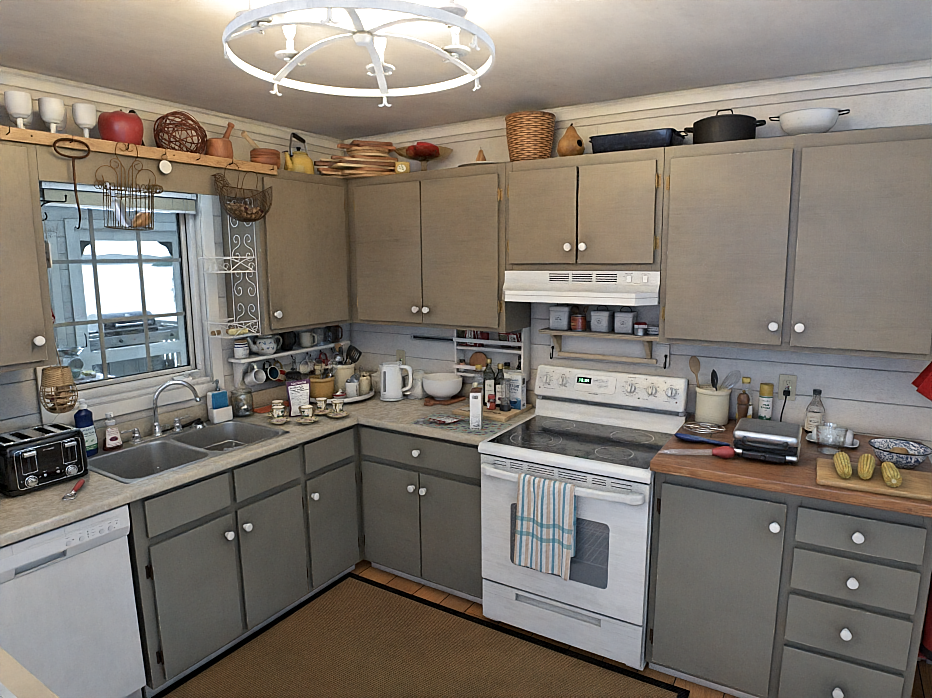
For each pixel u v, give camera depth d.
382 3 1.197
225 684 2.378
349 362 3.702
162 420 2.827
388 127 3.381
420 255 3.167
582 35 1.987
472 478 2.809
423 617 2.847
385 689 2.357
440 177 3.058
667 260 2.498
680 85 2.569
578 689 2.346
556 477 2.455
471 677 2.425
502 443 2.614
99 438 2.575
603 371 2.916
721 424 2.634
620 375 2.865
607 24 1.890
